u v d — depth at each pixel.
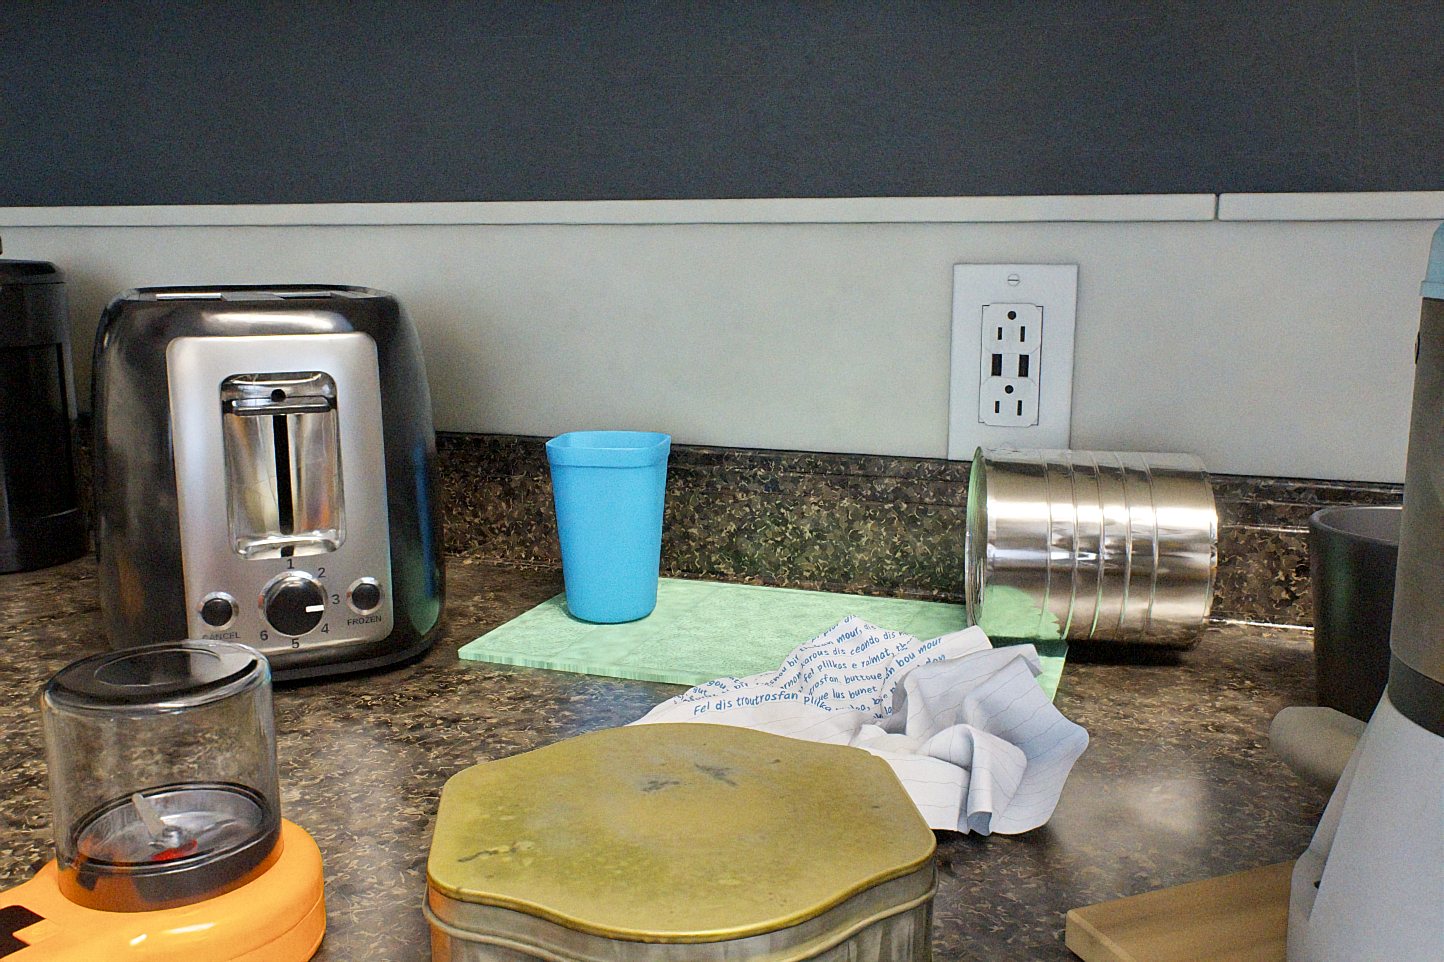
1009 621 0.644
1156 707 0.603
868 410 0.787
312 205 0.887
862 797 0.408
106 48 0.935
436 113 0.856
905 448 0.784
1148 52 0.707
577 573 0.711
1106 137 0.722
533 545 0.864
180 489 0.586
